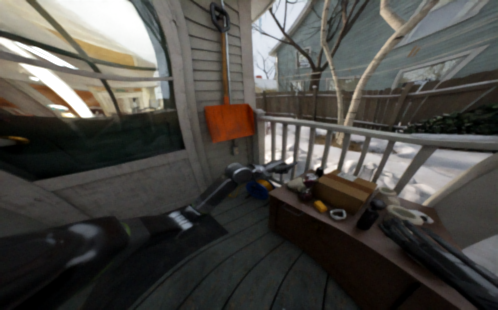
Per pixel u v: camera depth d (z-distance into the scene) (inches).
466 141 18.19
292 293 23.29
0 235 26.77
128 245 7.90
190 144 42.78
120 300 24.74
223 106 45.43
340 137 110.70
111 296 25.35
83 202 29.10
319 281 24.55
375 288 18.66
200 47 35.10
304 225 25.75
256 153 60.27
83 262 6.24
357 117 148.76
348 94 146.39
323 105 176.41
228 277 25.17
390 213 17.92
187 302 23.23
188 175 45.86
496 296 10.68
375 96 124.77
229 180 17.09
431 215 20.82
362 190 21.88
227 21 34.89
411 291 15.48
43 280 5.55
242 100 51.75
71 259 6.18
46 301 6.08
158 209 41.27
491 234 20.88
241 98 50.77
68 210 28.25
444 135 20.00
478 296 10.91
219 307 22.48
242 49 43.14
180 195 45.90
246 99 52.19
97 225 7.45
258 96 259.83
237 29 39.53
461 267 11.30
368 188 22.18
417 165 22.51
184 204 47.43
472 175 19.70
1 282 5.07
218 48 38.38
